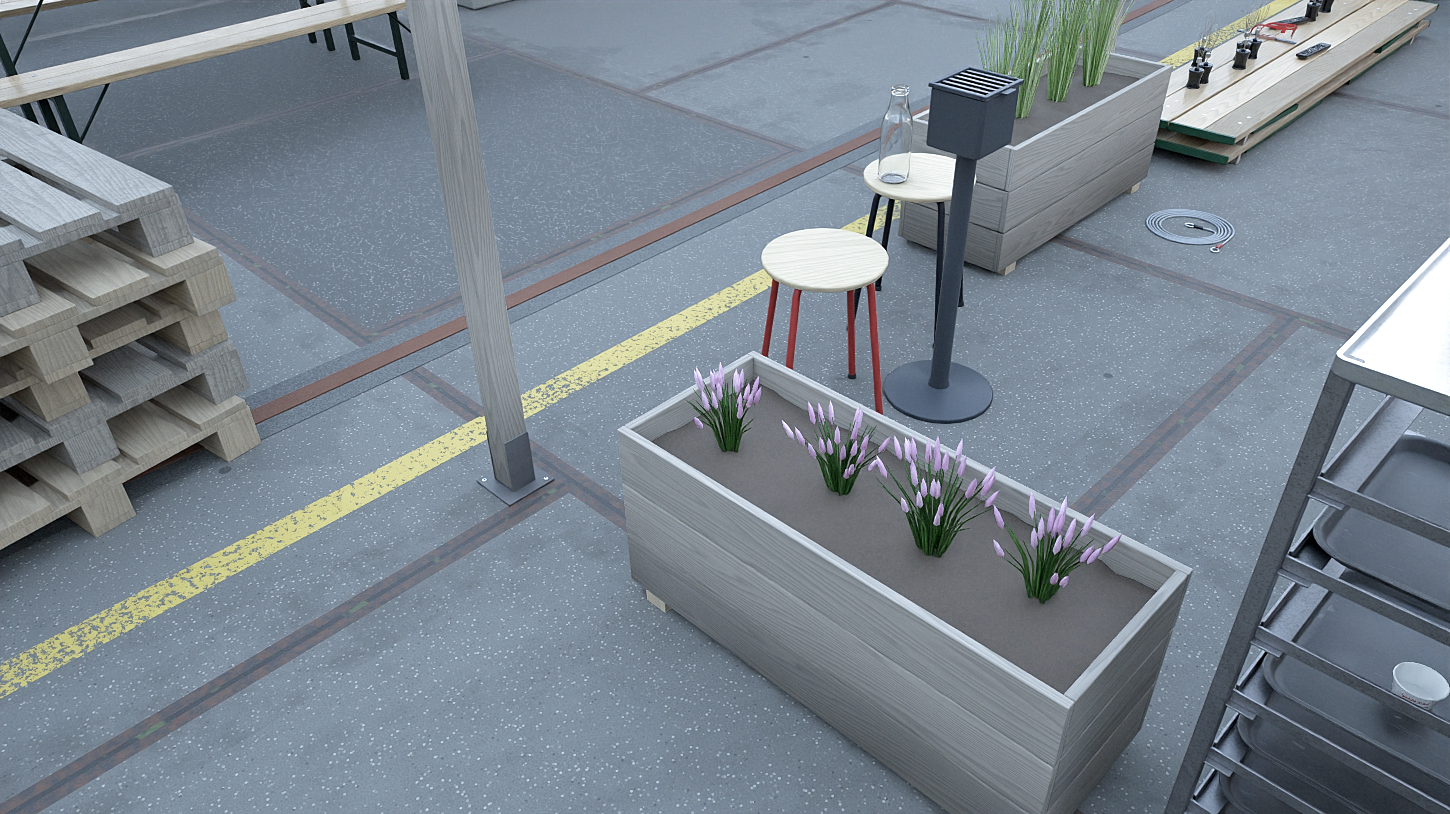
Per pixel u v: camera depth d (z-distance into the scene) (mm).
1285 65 4621
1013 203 3357
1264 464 2707
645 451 2095
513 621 2329
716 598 2150
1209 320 3267
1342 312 3285
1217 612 2308
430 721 2120
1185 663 2198
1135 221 3816
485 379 2499
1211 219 3798
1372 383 1099
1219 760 1489
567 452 2809
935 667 1741
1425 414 2861
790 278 2573
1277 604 1377
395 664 2240
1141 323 3262
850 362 3018
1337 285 3417
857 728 1989
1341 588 1246
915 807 1942
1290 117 4384
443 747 2069
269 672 2231
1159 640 1823
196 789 2010
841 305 3392
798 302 2604
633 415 2936
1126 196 3984
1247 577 2391
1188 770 1522
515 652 2258
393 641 2291
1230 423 2847
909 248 3694
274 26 4333
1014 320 3294
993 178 3331
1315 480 1210
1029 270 3547
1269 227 3751
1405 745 1367
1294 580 1273
